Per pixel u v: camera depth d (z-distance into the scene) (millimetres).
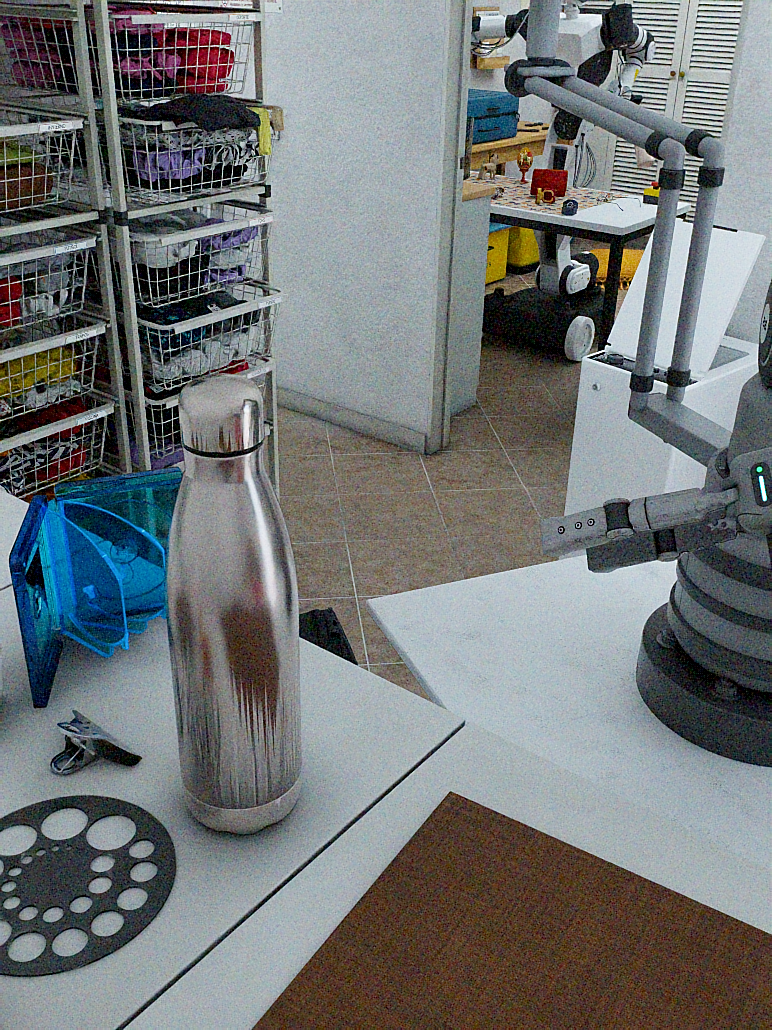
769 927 617
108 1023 551
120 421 2345
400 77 3230
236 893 630
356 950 593
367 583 2928
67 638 863
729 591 822
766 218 2700
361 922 611
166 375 2349
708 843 676
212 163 2187
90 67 2081
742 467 435
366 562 3031
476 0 5655
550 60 1109
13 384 2144
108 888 631
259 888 634
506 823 685
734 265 2493
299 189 3649
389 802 702
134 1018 559
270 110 2216
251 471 569
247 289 3993
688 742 872
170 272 2256
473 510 3342
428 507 3353
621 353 2658
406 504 3368
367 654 2623
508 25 4408
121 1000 563
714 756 858
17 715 774
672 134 971
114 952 590
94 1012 556
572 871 649
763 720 830
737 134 2670
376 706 794
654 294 974
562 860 657
